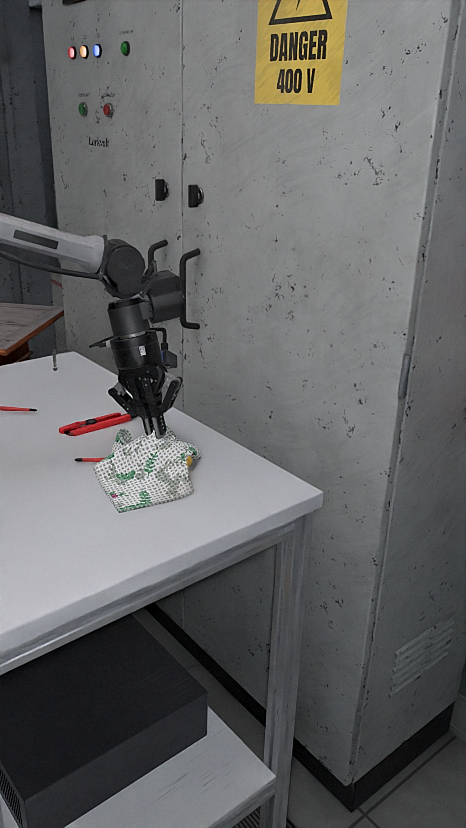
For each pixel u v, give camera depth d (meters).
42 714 1.298
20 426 1.291
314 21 1.047
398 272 1.035
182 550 0.944
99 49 1.516
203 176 1.344
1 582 0.870
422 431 1.169
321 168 1.105
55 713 1.301
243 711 1.758
